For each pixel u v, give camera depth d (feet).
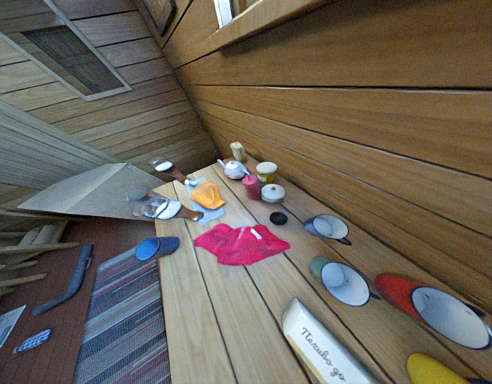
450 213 0.554
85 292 3.035
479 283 0.648
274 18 0.515
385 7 0.362
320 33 0.504
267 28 0.632
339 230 0.986
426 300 0.730
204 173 2.055
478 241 0.542
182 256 1.187
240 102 1.331
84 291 3.055
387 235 0.929
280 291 0.893
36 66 1.890
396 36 0.378
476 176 0.437
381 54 0.421
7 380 2.248
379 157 0.630
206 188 1.673
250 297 0.900
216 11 0.828
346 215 1.178
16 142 2.457
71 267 3.560
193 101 2.960
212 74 1.409
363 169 0.739
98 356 2.242
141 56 2.265
